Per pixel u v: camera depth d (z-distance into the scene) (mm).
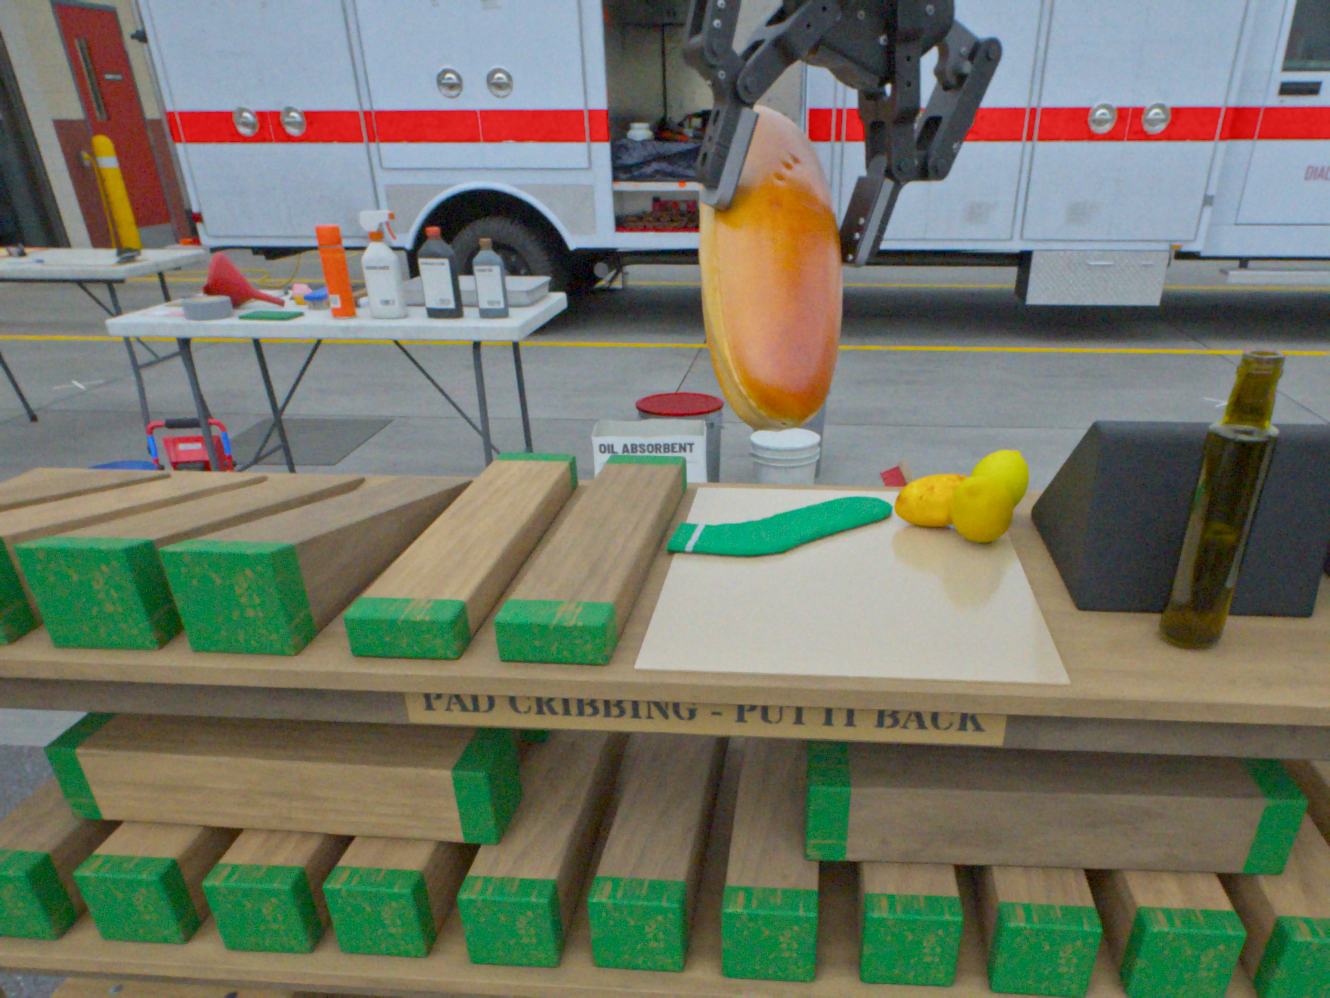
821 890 1084
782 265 418
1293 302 7671
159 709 877
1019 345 6285
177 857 997
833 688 766
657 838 1017
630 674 784
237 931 992
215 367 5814
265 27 5698
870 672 781
